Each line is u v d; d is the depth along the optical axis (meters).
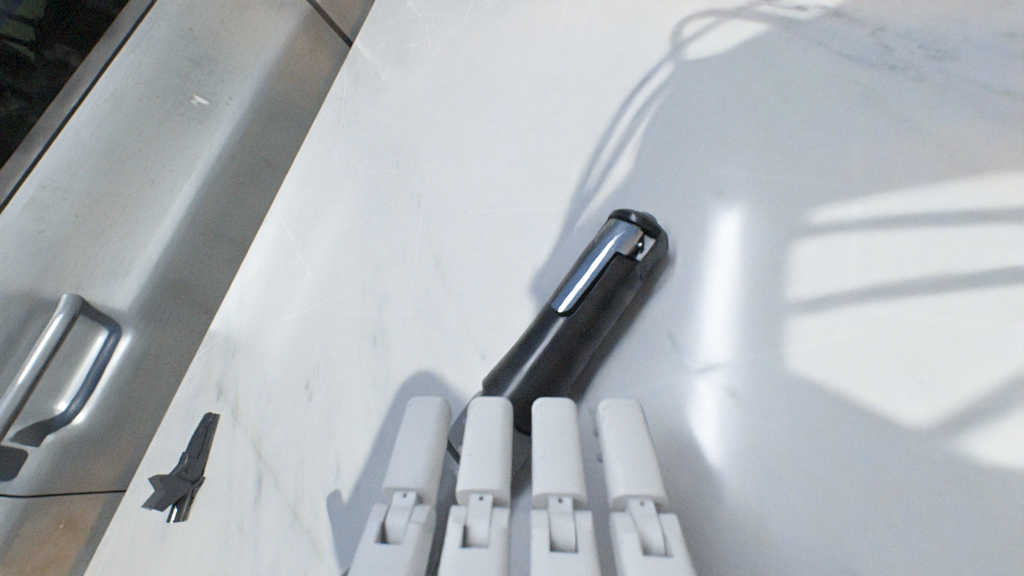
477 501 0.094
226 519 0.301
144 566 0.341
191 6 0.591
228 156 0.618
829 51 0.181
